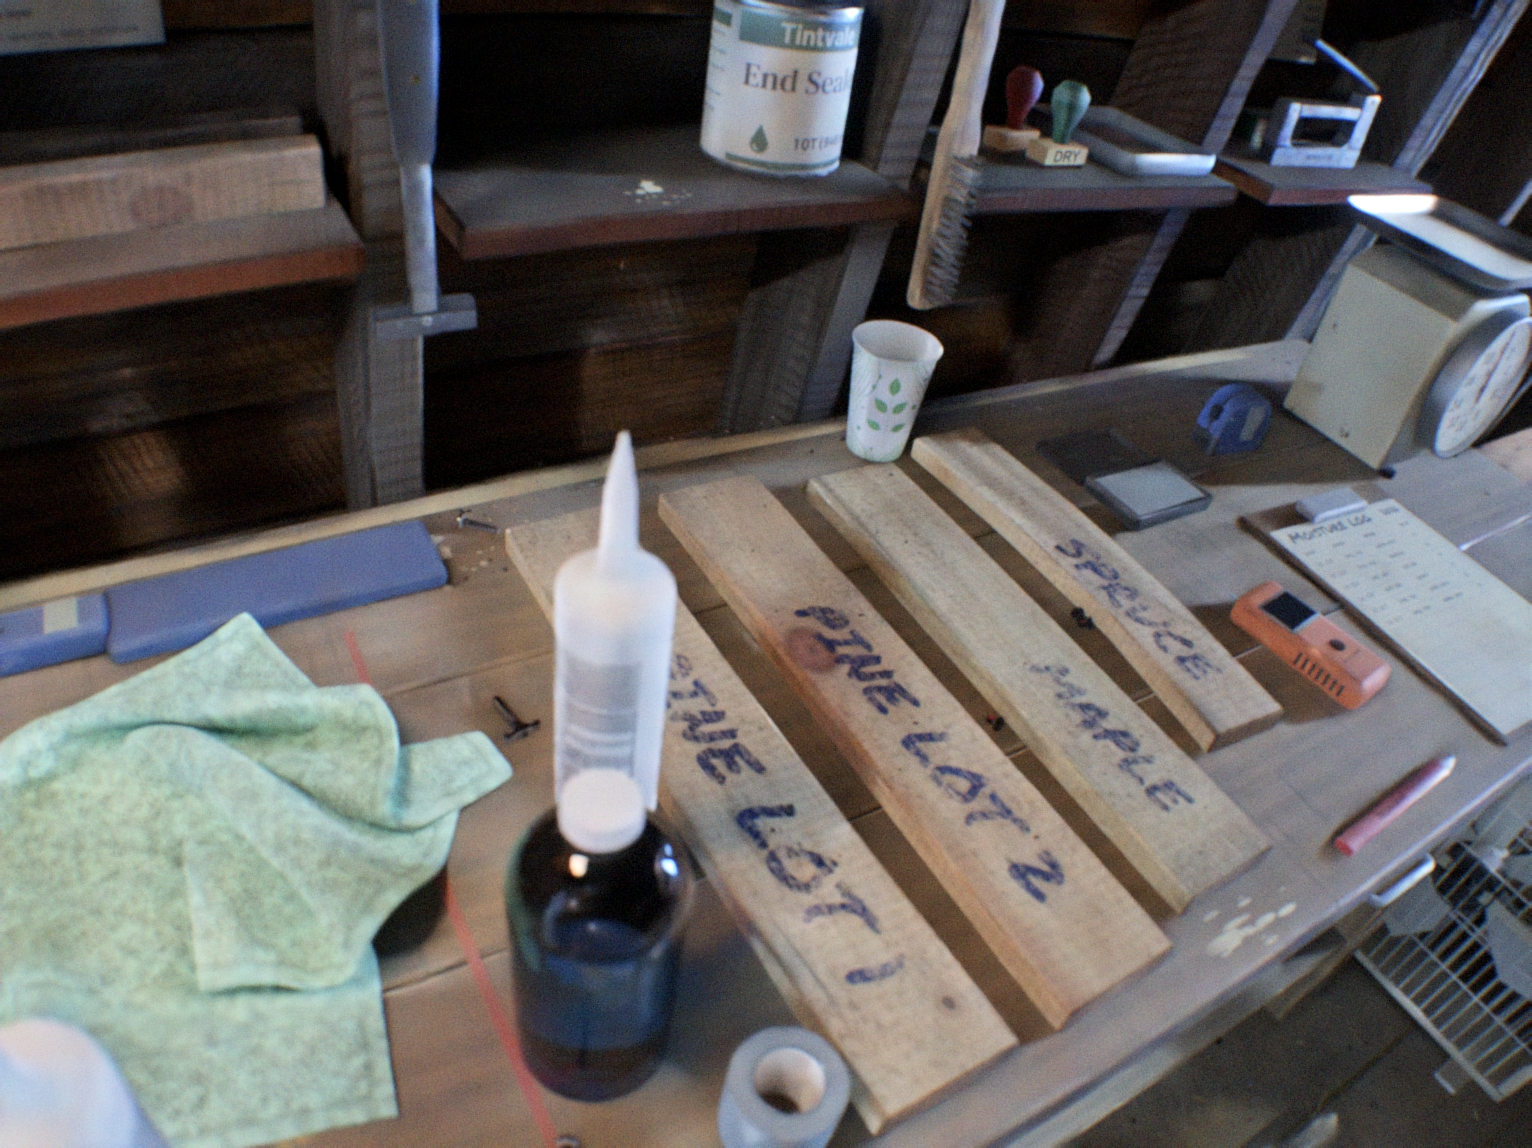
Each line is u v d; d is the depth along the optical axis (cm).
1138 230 107.8
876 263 90.1
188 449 86.8
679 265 98.2
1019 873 59.2
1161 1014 55.1
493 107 77.3
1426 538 97.8
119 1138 25.4
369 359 73.2
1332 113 103.9
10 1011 44.7
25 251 54.5
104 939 48.6
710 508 83.3
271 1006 49.1
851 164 80.8
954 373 131.7
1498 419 220.9
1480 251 101.3
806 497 89.3
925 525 85.1
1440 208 110.7
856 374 91.8
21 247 54.9
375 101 59.2
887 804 64.0
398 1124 46.0
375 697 61.7
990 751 66.5
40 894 51.5
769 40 69.6
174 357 79.7
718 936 56.4
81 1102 24.3
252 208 60.5
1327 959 136.5
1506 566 96.9
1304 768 71.4
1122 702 71.5
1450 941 150.2
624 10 76.0
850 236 86.8
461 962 53.4
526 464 109.6
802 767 63.8
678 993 53.5
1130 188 87.9
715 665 69.7
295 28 66.4
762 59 70.6
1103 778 65.7
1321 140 121.1
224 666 66.3
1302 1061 141.9
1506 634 86.7
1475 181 145.3
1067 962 54.8
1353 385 107.3
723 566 77.9
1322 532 95.8
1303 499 97.9
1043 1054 52.7
